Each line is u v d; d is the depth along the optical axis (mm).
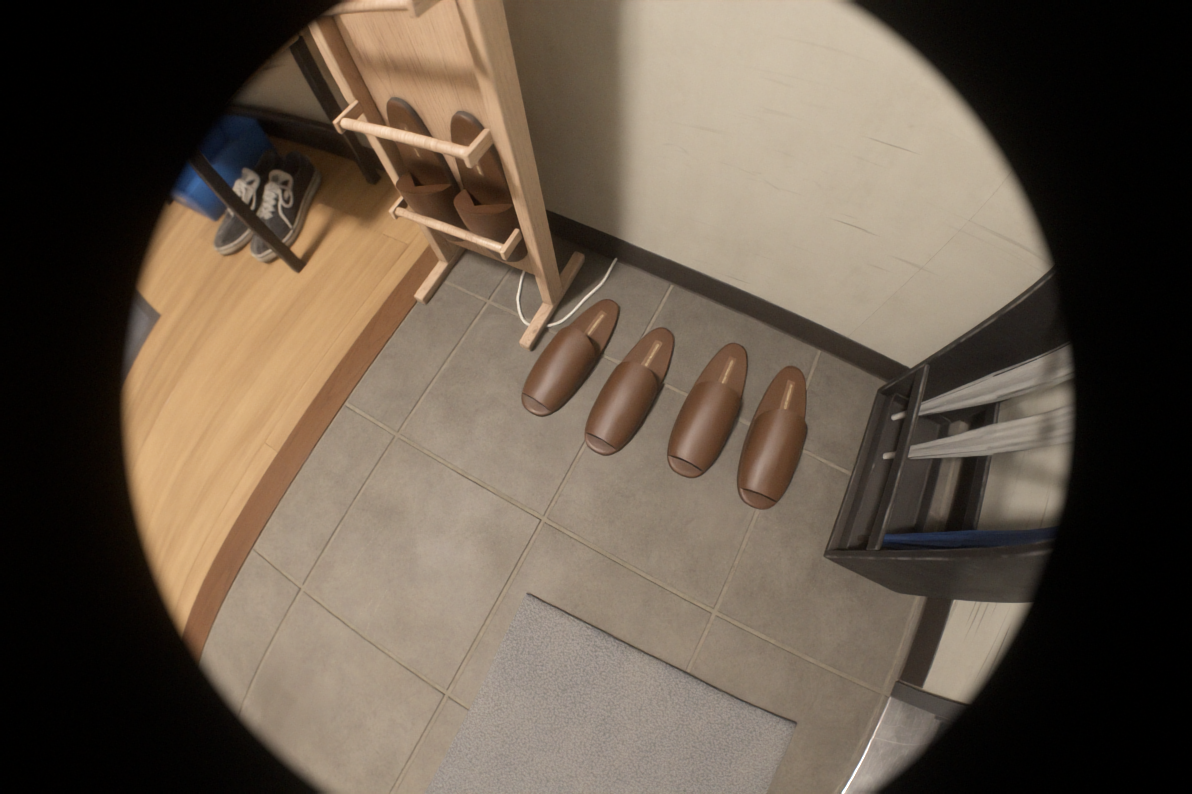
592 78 492
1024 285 420
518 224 589
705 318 767
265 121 941
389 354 760
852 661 577
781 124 433
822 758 533
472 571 637
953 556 360
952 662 480
